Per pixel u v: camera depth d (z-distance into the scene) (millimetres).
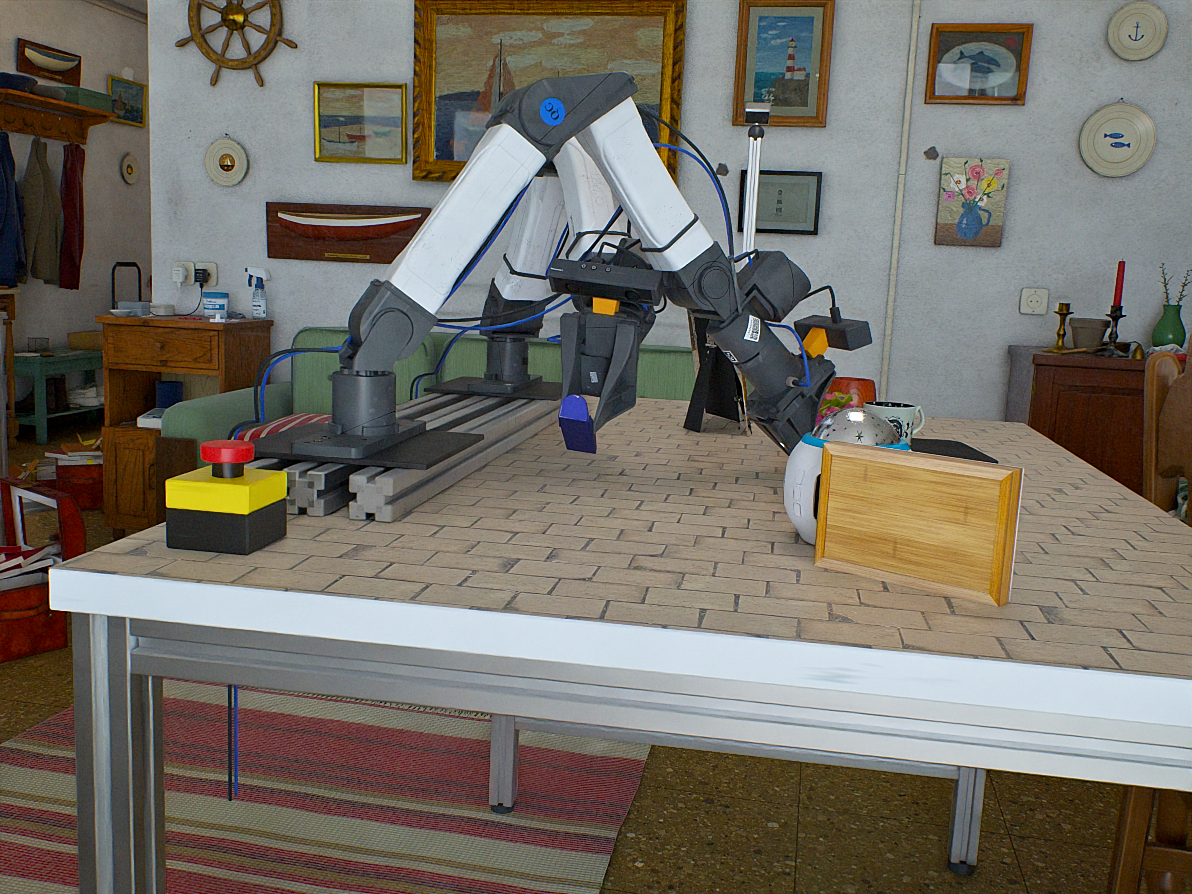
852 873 1987
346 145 3919
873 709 719
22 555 2911
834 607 788
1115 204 3468
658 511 1076
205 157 4018
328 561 845
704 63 3649
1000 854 2078
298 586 778
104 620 814
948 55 3488
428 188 3891
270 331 4085
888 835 2129
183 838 1988
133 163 6883
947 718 712
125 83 6735
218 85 3988
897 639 724
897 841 2108
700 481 1241
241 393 3526
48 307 6243
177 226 4097
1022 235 3534
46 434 5809
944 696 700
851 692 711
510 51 3751
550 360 3487
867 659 705
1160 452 1634
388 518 974
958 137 3530
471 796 2196
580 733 2081
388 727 2500
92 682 812
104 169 6630
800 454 956
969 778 1983
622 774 2312
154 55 4019
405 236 3908
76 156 6214
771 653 715
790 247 3679
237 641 787
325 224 3907
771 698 729
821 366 1261
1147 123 3404
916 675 701
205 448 860
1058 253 3521
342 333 3625
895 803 2261
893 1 3509
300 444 1026
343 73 3891
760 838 2095
